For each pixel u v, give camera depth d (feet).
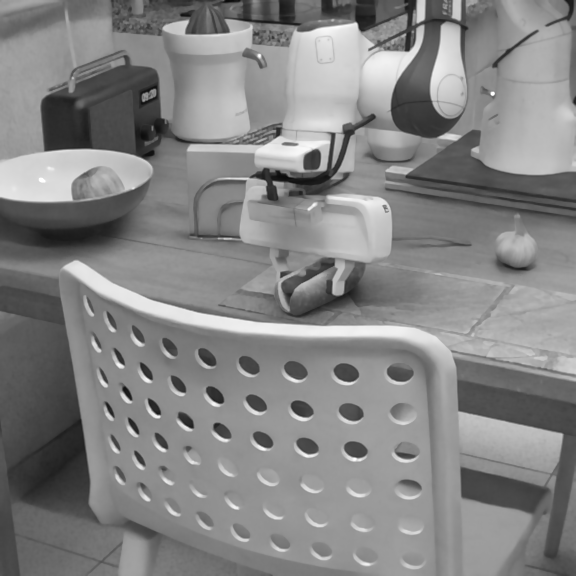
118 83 6.397
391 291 4.998
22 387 7.896
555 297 4.917
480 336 4.582
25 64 7.373
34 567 7.312
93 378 4.704
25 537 7.621
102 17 7.995
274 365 3.928
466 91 4.636
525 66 5.905
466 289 5.007
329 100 4.577
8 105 7.297
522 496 5.269
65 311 4.542
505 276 5.151
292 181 4.704
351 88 4.611
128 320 4.181
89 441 4.853
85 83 6.362
